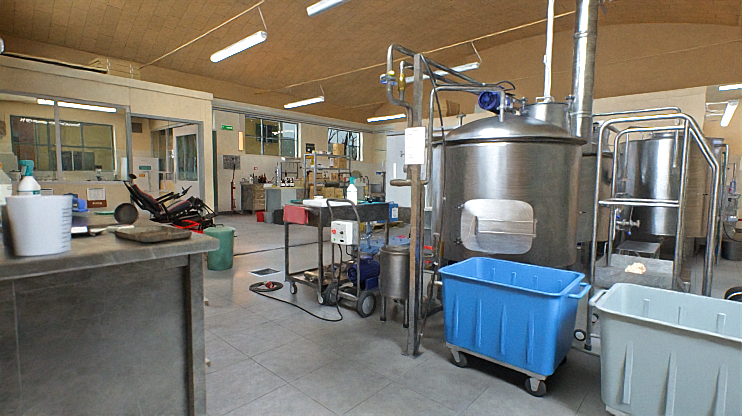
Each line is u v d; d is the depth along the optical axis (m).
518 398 1.820
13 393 0.841
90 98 5.424
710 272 1.935
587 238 3.685
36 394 0.903
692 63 8.238
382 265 2.682
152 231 1.239
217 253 4.192
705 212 4.396
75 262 0.891
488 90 2.650
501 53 11.131
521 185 2.493
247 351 2.276
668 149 4.439
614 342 1.502
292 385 1.910
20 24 6.826
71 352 0.950
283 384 1.918
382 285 2.689
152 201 5.575
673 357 1.372
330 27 9.114
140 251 0.994
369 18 8.979
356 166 14.171
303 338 2.469
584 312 3.018
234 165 10.121
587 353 2.188
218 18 7.999
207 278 3.888
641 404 1.461
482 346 1.979
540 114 2.698
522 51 10.713
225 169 10.270
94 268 0.947
